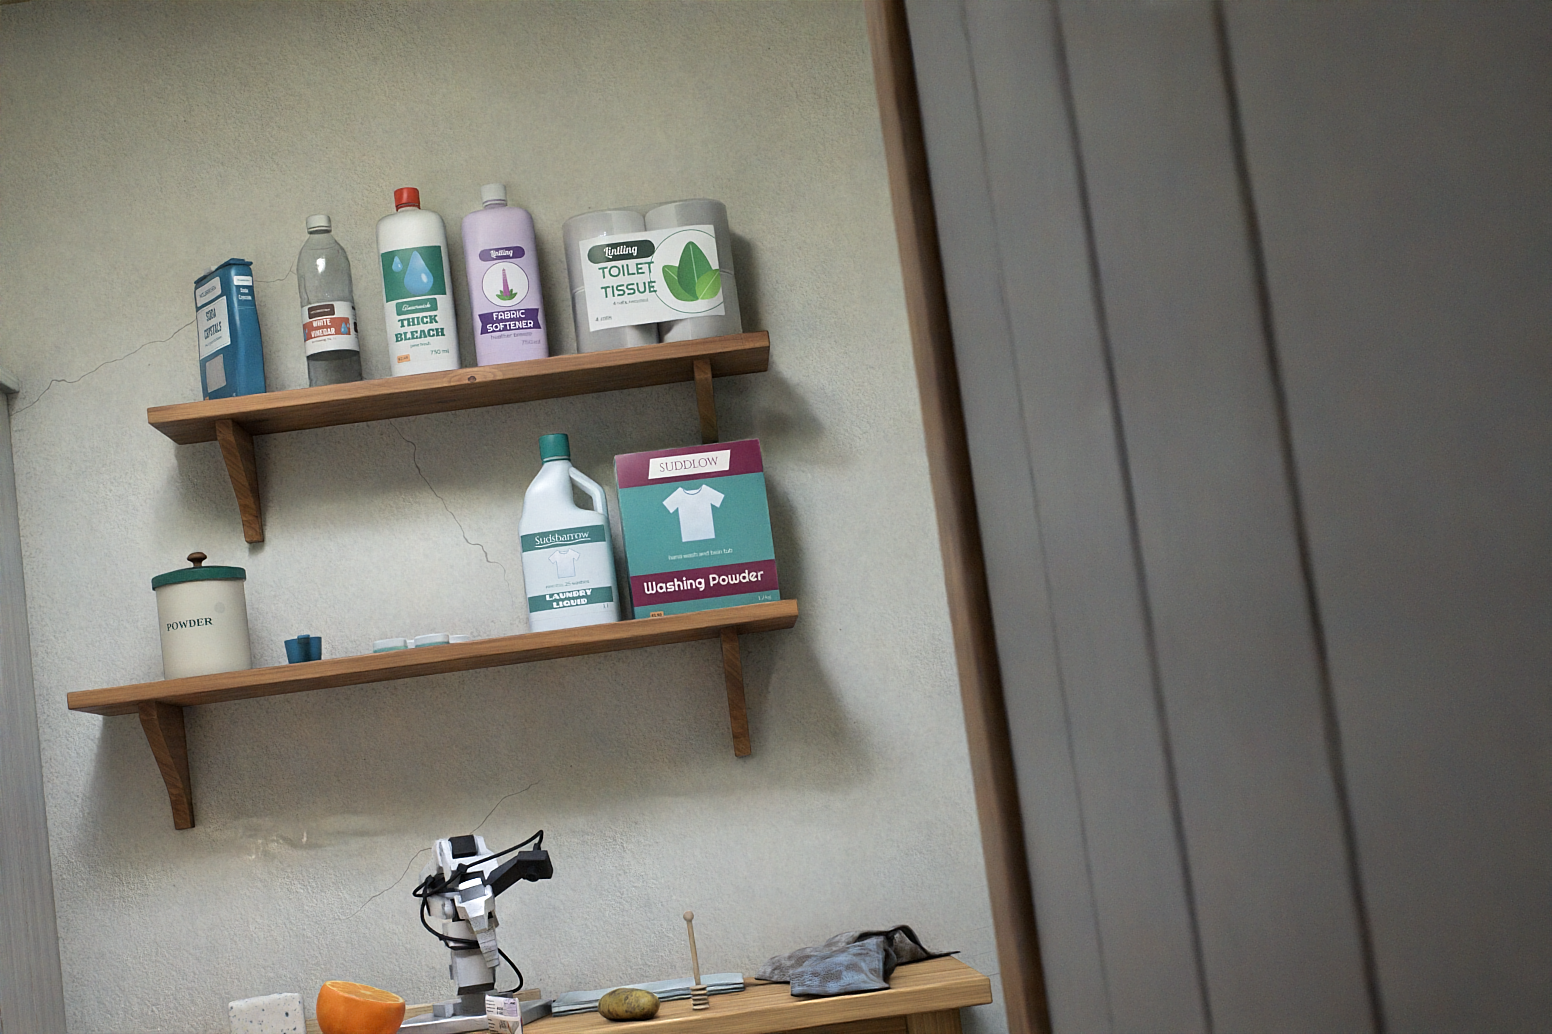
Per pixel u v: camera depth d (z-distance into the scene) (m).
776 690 3.289
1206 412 0.295
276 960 3.230
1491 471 0.195
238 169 3.364
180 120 3.372
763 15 3.408
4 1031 2.938
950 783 3.278
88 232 3.349
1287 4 0.236
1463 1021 0.221
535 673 3.285
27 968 3.067
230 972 3.226
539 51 3.395
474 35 3.396
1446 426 0.204
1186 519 0.315
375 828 3.254
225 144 3.369
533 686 3.283
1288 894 0.284
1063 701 0.444
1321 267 0.236
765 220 3.371
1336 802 0.257
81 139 3.365
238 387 3.203
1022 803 0.521
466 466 3.319
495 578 3.300
